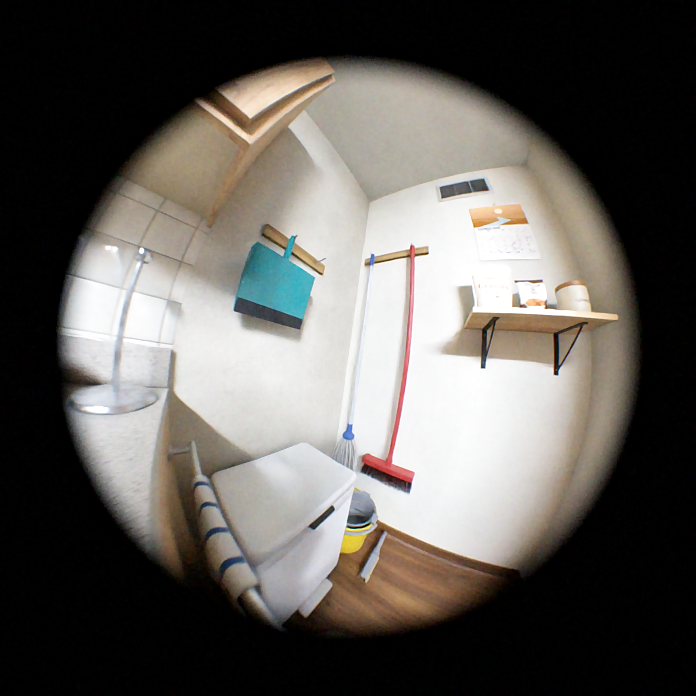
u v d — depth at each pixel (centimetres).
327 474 42.3
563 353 33.4
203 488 14.0
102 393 9.8
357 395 85.0
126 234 13.3
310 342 66.5
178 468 24.3
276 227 45.9
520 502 30.8
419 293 73.0
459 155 50.0
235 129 9.2
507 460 39.5
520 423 40.0
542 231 37.5
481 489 41.9
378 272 88.9
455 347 60.4
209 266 31.3
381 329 82.7
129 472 5.3
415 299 73.9
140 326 19.7
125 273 15.4
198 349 31.7
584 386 26.5
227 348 38.4
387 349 79.1
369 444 75.9
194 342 30.7
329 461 49.6
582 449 21.6
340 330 84.1
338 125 46.5
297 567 20.5
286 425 57.2
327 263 70.9
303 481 37.2
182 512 17.8
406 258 79.3
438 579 28.5
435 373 63.9
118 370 12.4
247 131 10.5
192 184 16.8
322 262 68.0
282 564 17.2
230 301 37.9
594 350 24.5
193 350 30.6
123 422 9.4
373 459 66.4
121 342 12.9
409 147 54.5
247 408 43.8
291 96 12.0
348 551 45.7
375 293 88.1
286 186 44.7
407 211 82.2
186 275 27.0
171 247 22.4
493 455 43.3
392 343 78.0
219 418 36.1
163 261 21.7
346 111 38.5
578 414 26.3
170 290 24.5
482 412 49.8
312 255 62.3
